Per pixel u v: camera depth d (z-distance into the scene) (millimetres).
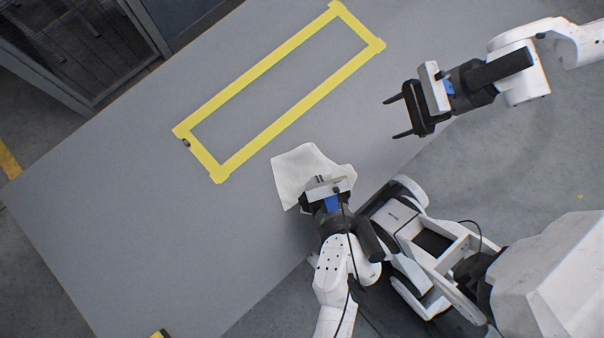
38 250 941
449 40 1075
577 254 490
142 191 976
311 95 1037
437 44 1072
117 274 927
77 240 947
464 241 916
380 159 993
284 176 980
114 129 1016
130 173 987
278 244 943
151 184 980
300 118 1021
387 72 1052
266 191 974
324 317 621
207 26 1877
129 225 955
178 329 897
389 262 1493
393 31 1083
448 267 945
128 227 954
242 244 943
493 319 614
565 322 443
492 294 569
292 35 1081
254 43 1076
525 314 491
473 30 1083
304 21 1092
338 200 780
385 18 1093
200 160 994
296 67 1057
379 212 1134
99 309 908
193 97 1037
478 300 688
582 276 468
